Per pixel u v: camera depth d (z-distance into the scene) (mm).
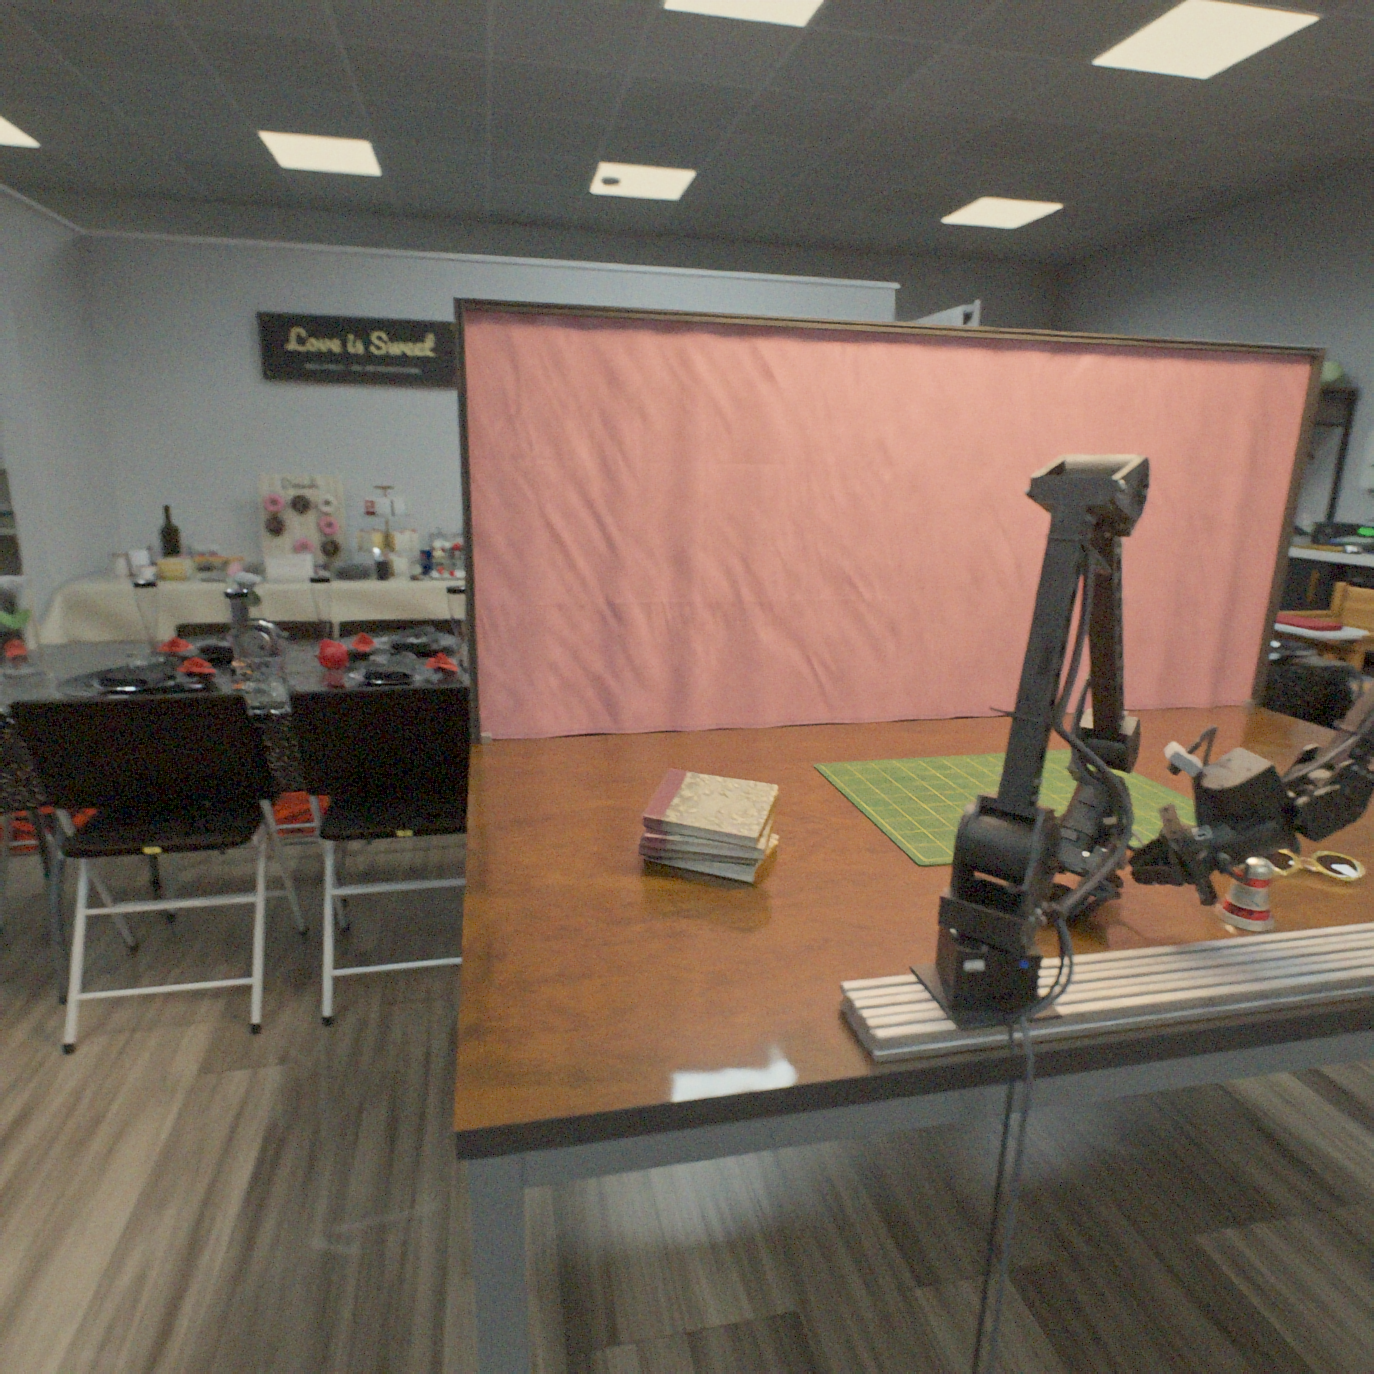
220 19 3517
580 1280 1436
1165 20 3350
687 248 6834
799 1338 1348
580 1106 795
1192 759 1037
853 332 1783
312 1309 1378
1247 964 989
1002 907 930
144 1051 1962
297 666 2337
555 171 5295
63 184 5754
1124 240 6623
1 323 3301
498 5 3364
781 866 1275
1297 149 4692
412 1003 2153
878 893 1201
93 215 5983
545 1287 1422
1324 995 967
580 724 1868
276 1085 1864
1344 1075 1962
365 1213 1554
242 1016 2090
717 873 1238
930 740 1875
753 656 1898
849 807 1500
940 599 1967
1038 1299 1419
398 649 2470
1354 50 3584
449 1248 1489
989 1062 873
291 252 4082
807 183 5426
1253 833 1016
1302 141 4578
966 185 5403
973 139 4642
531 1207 1574
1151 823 1451
